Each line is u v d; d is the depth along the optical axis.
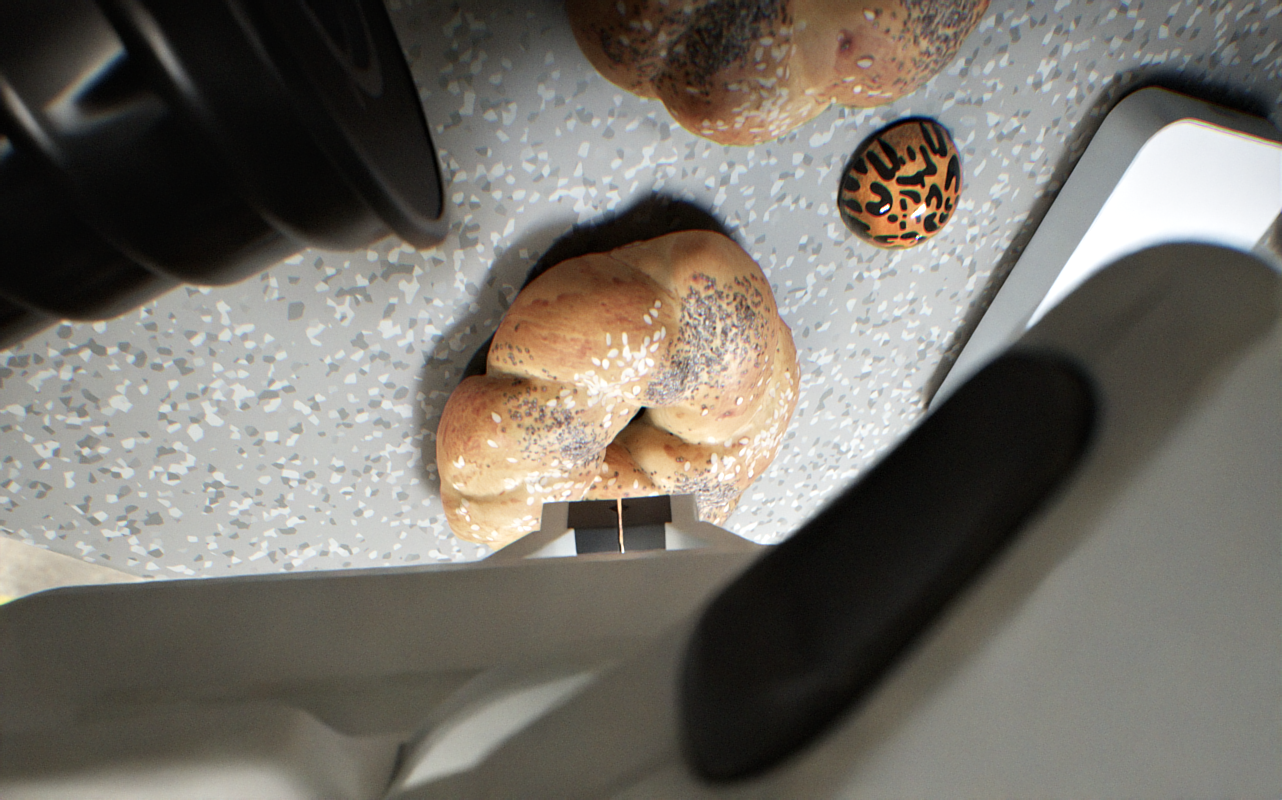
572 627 0.172
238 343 0.252
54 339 0.235
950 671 0.063
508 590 0.183
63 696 0.163
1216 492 0.063
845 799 0.065
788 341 0.292
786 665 0.075
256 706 0.136
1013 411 0.071
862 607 0.073
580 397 0.267
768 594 0.082
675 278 0.259
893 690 0.064
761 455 0.303
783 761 0.068
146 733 0.134
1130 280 0.071
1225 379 0.061
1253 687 0.067
